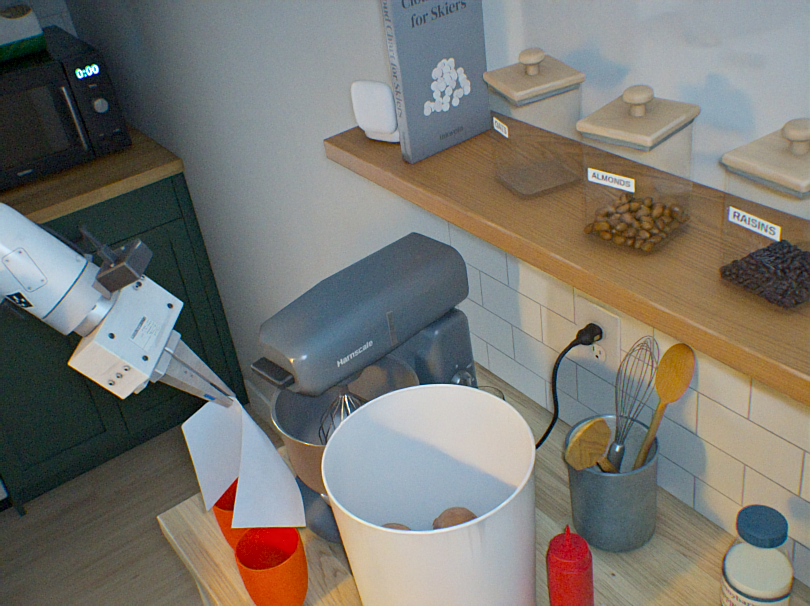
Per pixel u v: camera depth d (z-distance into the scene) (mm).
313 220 2093
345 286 1296
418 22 1171
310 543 1408
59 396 2803
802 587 1239
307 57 1786
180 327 2943
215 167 2488
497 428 1182
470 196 1153
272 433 3059
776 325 859
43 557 2755
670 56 1061
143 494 2909
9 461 2789
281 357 1230
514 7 1241
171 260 2832
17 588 2673
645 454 1275
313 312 1260
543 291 1439
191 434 1037
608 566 1300
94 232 2653
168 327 1005
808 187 793
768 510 1122
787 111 970
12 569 2736
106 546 2751
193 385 1014
